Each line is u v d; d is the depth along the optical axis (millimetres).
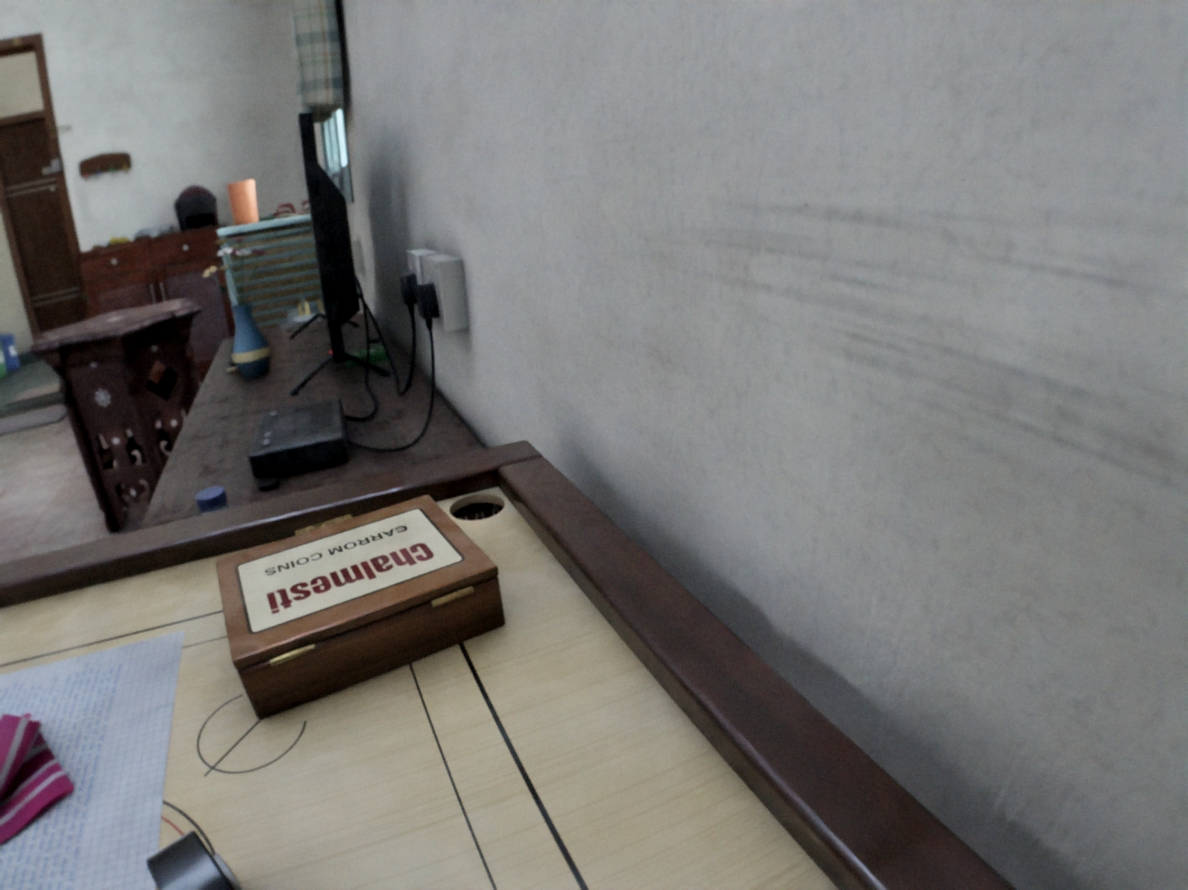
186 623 375
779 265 291
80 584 409
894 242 227
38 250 4577
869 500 272
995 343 198
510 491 508
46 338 1582
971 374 210
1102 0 133
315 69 1514
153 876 168
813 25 230
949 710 247
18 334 4684
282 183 3562
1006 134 173
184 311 1757
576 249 489
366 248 1817
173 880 168
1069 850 196
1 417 3194
